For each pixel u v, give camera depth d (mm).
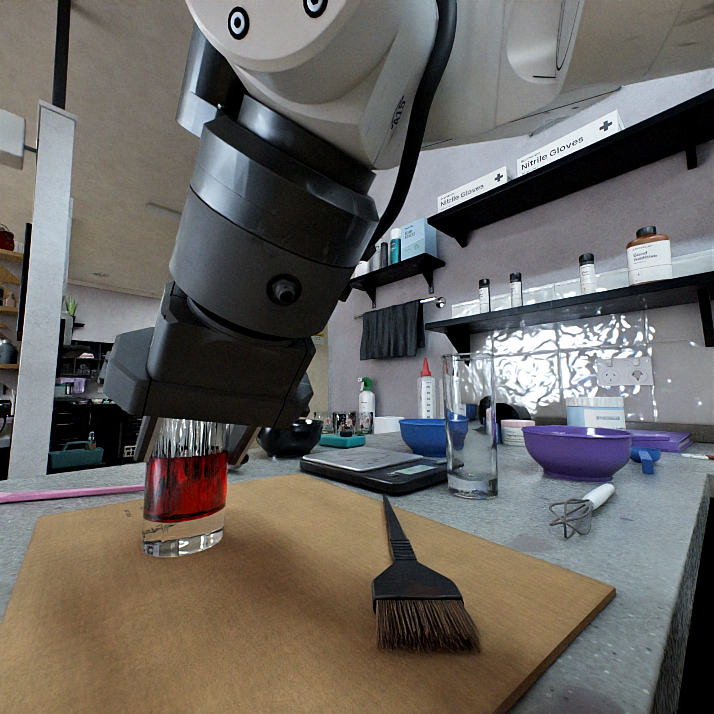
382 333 1474
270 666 139
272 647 149
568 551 249
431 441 596
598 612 179
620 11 100
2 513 340
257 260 144
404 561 207
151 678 134
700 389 828
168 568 217
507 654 145
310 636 155
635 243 815
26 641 156
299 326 171
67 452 2604
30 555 239
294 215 137
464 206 1125
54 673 138
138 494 395
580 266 910
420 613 159
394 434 960
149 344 202
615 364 939
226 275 148
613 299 806
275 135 134
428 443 599
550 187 1022
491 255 1225
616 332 949
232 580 202
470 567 215
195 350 179
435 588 176
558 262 1068
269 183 131
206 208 142
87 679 135
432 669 137
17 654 149
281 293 147
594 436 427
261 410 216
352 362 1709
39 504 365
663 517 320
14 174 2708
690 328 847
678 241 877
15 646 154
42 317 1345
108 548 247
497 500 365
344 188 143
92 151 2442
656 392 883
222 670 137
